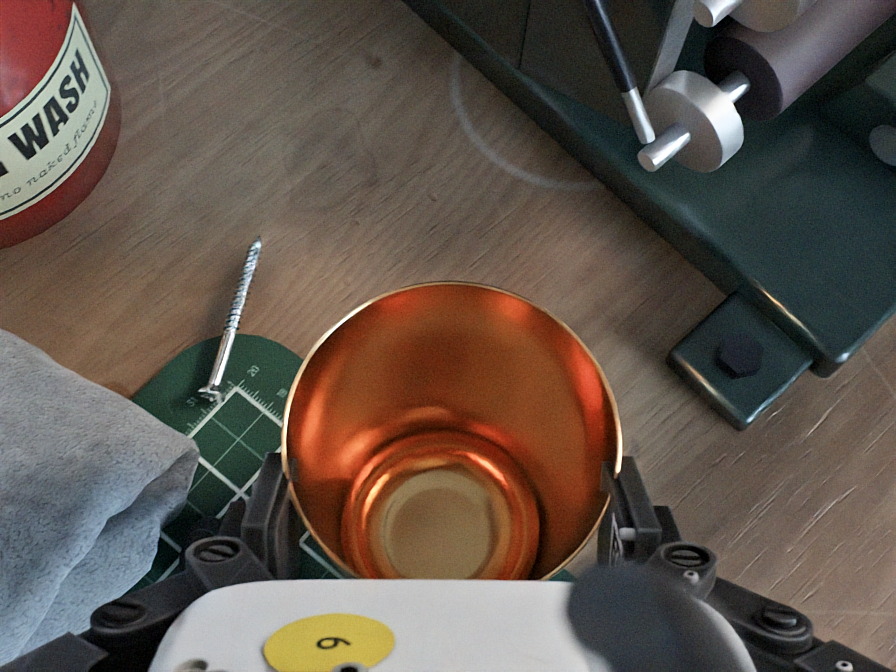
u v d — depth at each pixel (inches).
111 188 16.77
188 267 16.36
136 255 16.40
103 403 14.71
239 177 16.89
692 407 15.82
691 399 15.86
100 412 14.60
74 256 16.37
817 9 14.54
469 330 12.18
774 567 15.07
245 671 7.25
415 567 14.74
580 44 14.87
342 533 14.46
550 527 13.78
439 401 13.97
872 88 15.37
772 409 15.84
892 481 15.53
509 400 13.37
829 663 8.57
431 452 15.10
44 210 15.99
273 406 15.53
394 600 8.10
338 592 8.25
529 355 12.14
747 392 15.42
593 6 13.17
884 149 15.85
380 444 14.59
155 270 16.33
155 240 16.49
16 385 14.85
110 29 17.73
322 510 12.89
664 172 16.13
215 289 16.25
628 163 16.18
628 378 15.95
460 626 7.70
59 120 14.96
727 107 14.06
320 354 11.17
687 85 14.13
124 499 13.87
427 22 17.73
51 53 14.18
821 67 14.73
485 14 16.22
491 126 17.32
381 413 13.74
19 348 15.30
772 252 15.73
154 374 15.78
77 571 13.59
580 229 16.74
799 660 8.60
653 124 14.92
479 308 11.69
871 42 16.99
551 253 16.59
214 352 15.78
